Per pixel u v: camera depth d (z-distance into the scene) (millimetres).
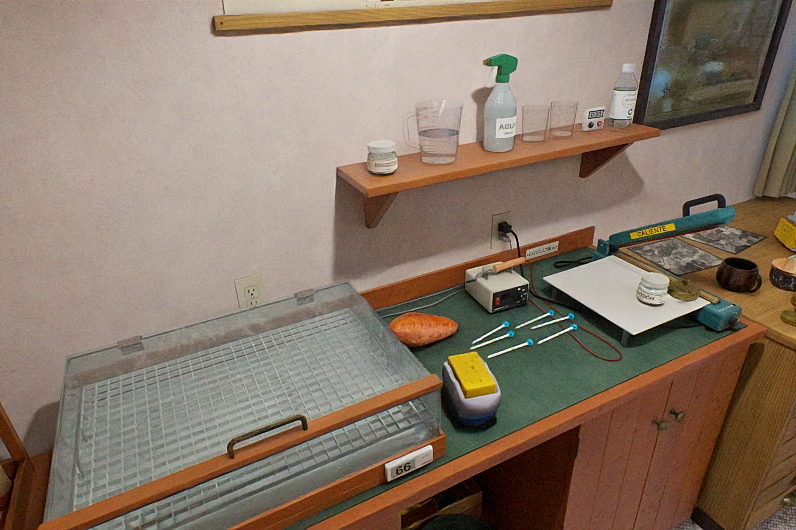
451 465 1002
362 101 1244
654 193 1910
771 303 1500
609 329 1381
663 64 1652
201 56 1049
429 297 1563
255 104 1134
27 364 1139
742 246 1825
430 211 1472
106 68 986
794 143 2007
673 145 1847
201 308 1271
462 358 1114
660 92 1698
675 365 1242
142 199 1108
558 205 1703
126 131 1043
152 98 1040
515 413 1119
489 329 1402
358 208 1360
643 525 1580
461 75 1340
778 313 1454
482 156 1311
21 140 971
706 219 1298
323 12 1105
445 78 1322
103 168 1051
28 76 938
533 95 1473
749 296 1538
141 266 1164
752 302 1508
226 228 1218
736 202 2188
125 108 1026
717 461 1669
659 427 1296
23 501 1085
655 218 1976
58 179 1023
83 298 1135
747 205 2158
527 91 1457
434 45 1272
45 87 956
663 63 1650
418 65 1273
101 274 1132
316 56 1152
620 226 1898
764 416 1489
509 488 1545
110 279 1145
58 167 1015
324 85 1187
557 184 1662
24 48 920
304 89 1170
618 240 1567
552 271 1678
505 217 1609
